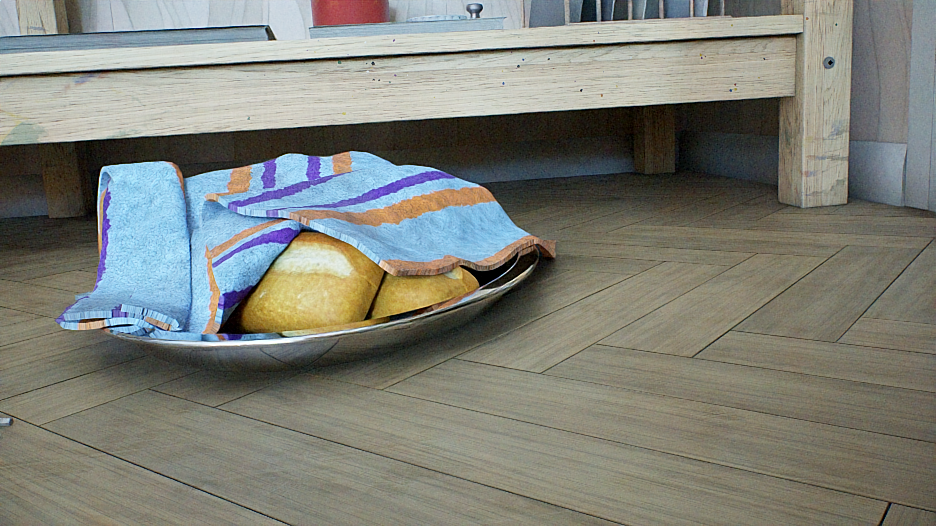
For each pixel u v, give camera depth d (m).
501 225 0.694
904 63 0.920
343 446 0.356
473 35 0.868
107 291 0.529
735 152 1.317
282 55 0.845
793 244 0.744
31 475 0.346
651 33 0.895
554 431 0.358
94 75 0.838
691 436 0.344
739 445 0.333
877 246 0.713
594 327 0.516
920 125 0.885
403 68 0.880
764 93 0.942
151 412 0.412
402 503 0.301
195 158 1.438
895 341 0.452
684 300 0.569
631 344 0.476
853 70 1.014
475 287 0.537
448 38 0.865
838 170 0.953
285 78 0.865
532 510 0.290
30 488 0.333
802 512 0.278
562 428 0.361
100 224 0.617
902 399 0.370
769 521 0.273
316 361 0.451
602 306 0.566
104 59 0.822
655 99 0.925
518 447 0.344
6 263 0.910
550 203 1.144
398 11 1.442
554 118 1.516
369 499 0.306
